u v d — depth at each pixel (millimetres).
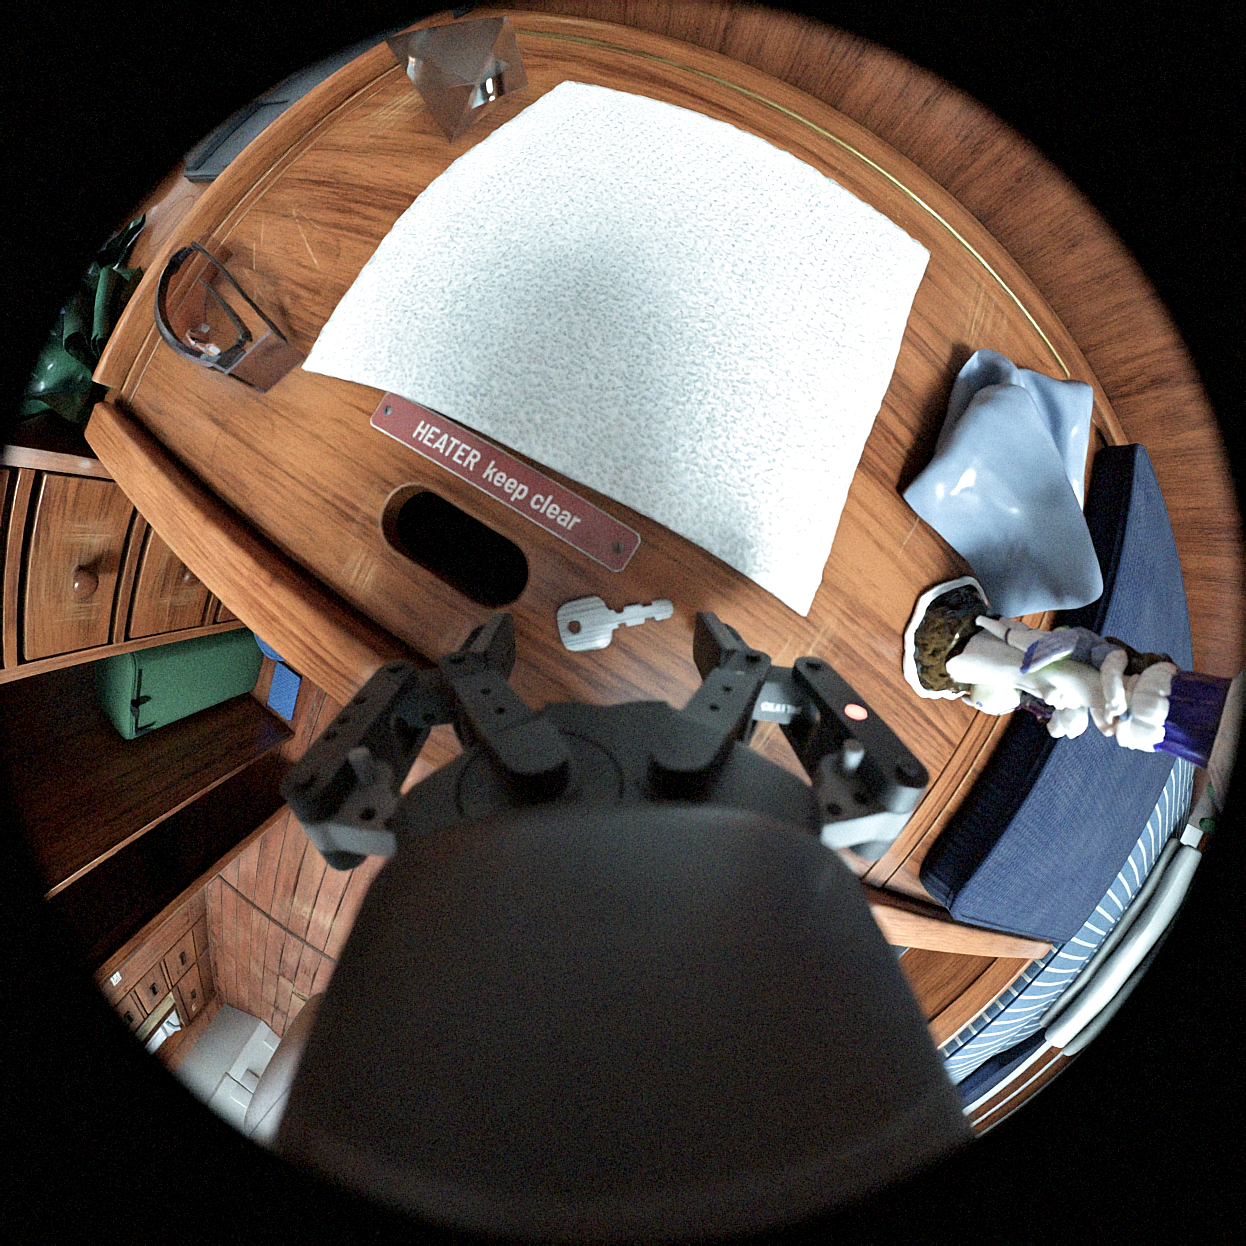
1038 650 112
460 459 158
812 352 157
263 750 610
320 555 161
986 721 197
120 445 118
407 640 169
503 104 122
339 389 150
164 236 104
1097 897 211
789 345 157
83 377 97
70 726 260
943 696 186
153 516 128
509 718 78
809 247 147
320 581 164
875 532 175
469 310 146
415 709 106
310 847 763
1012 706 136
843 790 71
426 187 133
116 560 188
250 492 153
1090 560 107
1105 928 266
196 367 136
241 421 147
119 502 171
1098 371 164
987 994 303
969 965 372
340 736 74
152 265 91
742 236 146
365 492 159
